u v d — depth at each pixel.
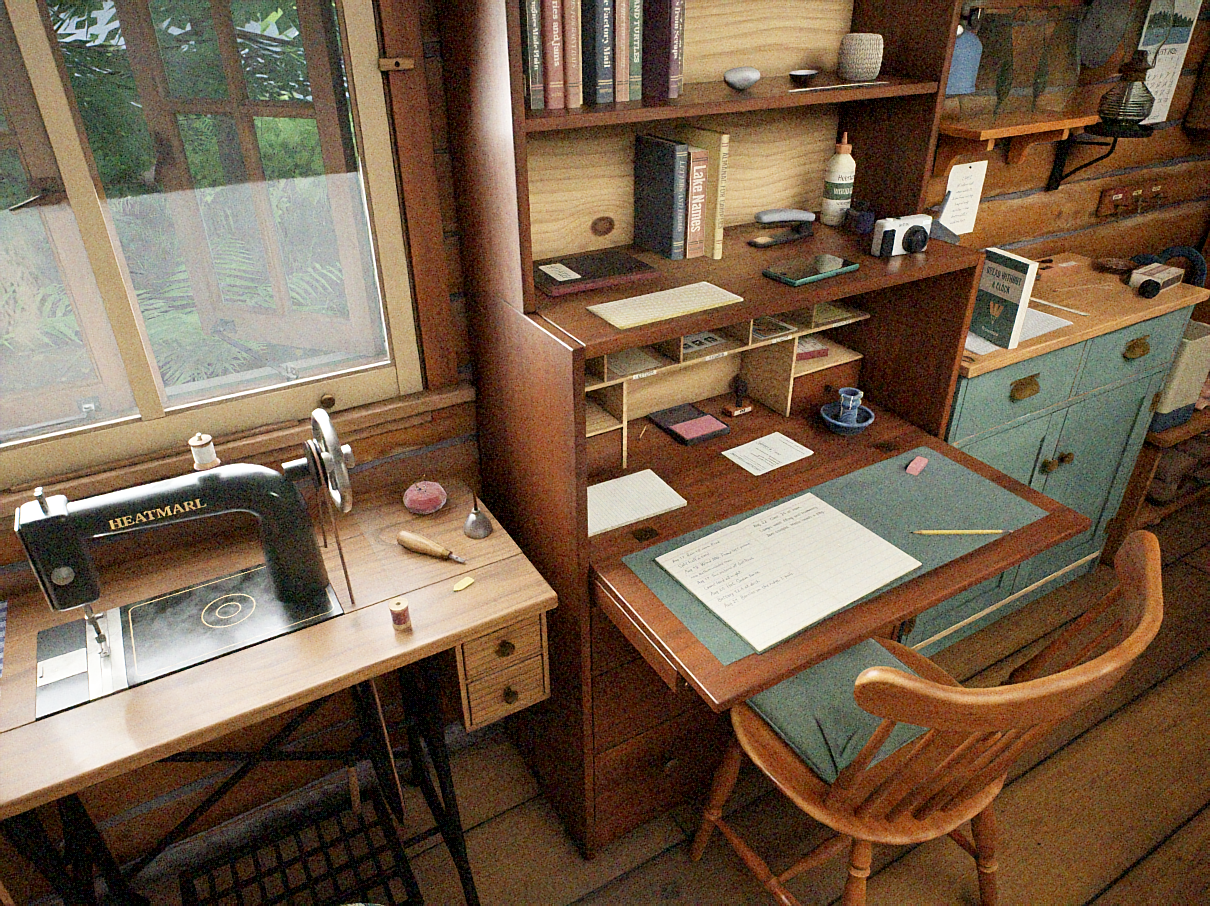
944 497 1.444
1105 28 1.951
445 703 1.820
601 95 1.209
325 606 1.183
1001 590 2.162
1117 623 1.144
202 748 1.547
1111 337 1.877
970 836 1.696
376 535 1.338
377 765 1.524
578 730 1.480
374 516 1.385
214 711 1.019
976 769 1.089
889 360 1.689
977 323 1.734
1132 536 1.176
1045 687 0.922
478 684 1.229
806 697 1.411
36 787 0.924
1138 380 2.042
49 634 1.136
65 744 0.976
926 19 1.416
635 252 1.464
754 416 1.712
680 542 1.332
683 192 1.371
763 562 1.278
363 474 1.479
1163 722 1.950
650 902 1.580
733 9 1.415
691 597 1.216
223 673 1.074
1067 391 1.881
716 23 1.410
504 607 1.183
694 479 1.499
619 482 1.479
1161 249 2.562
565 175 1.389
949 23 1.381
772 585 1.230
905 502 1.431
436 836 1.704
